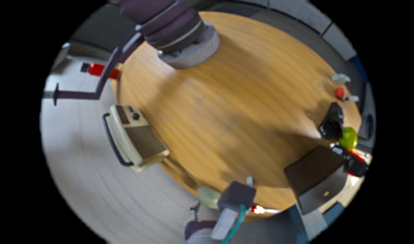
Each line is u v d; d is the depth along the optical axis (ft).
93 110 0.726
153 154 0.618
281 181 0.537
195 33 0.412
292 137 0.514
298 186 0.277
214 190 0.631
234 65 0.602
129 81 1.011
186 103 0.737
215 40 0.524
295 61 0.444
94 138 0.557
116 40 1.839
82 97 0.435
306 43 1.616
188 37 0.419
